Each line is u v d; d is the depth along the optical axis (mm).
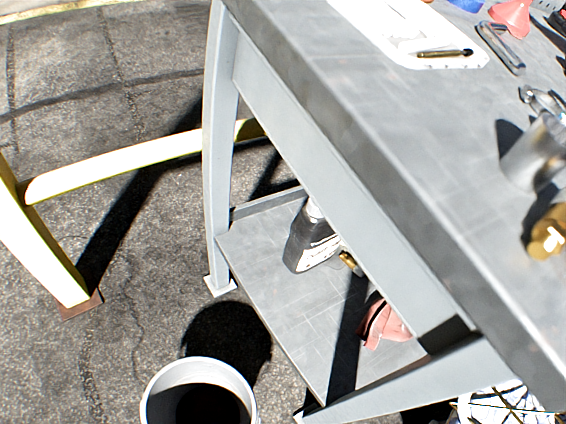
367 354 699
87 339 645
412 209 193
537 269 197
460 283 192
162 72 1126
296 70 211
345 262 768
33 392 516
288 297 680
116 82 996
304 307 686
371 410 432
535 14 637
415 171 190
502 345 190
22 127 732
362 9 256
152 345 730
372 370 687
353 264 765
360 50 232
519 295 179
